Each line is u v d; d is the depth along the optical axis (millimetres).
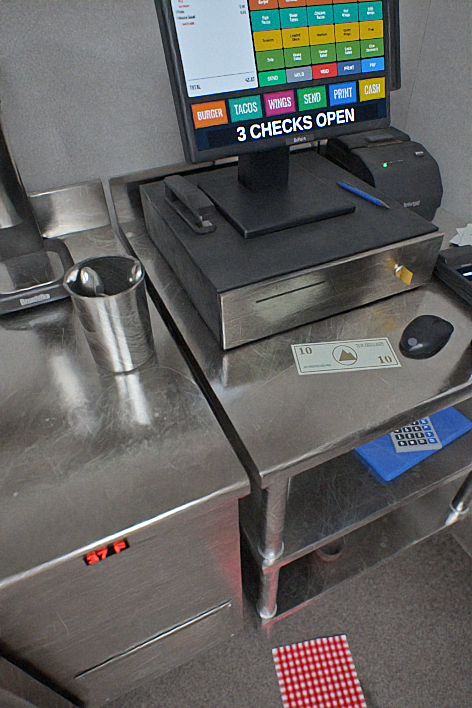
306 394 643
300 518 879
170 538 634
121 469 560
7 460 573
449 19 912
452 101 966
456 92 951
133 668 899
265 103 660
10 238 833
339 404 628
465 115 949
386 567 1344
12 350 724
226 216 783
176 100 627
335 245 725
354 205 793
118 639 788
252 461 569
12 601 564
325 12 650
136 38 855
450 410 1040
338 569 1133
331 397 638
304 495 914
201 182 871
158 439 592
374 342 716
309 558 1155
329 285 713
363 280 740
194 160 651
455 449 984
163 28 588
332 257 701
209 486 541
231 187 851
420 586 1303
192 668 1169
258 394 645
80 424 613
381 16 684
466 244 909
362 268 721
